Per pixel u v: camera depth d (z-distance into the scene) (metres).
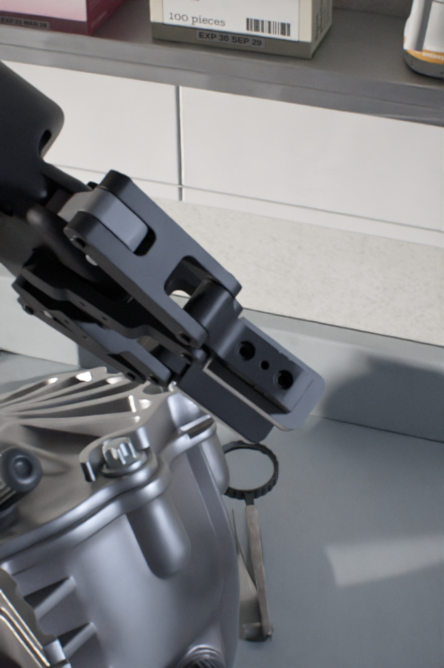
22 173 0.525
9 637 0.724
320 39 0.955
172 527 0.782
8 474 0.745
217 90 0.935
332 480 1.115
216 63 0.925
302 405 0.547
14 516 0.778
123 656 0.774
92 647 0.767
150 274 0.507
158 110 1.033
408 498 1.099
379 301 1.122
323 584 1.033
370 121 0.985
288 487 1.110
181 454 0.830
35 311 0.616
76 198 0.517
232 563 0.852
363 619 1.007
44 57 0.962
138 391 0.851
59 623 0.761
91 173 1.079
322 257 1.118
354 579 1.036
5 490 0.749
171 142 1.043
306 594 1.026
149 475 0.774
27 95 0.541
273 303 1.154
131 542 0.777
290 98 0.921
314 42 0.942
